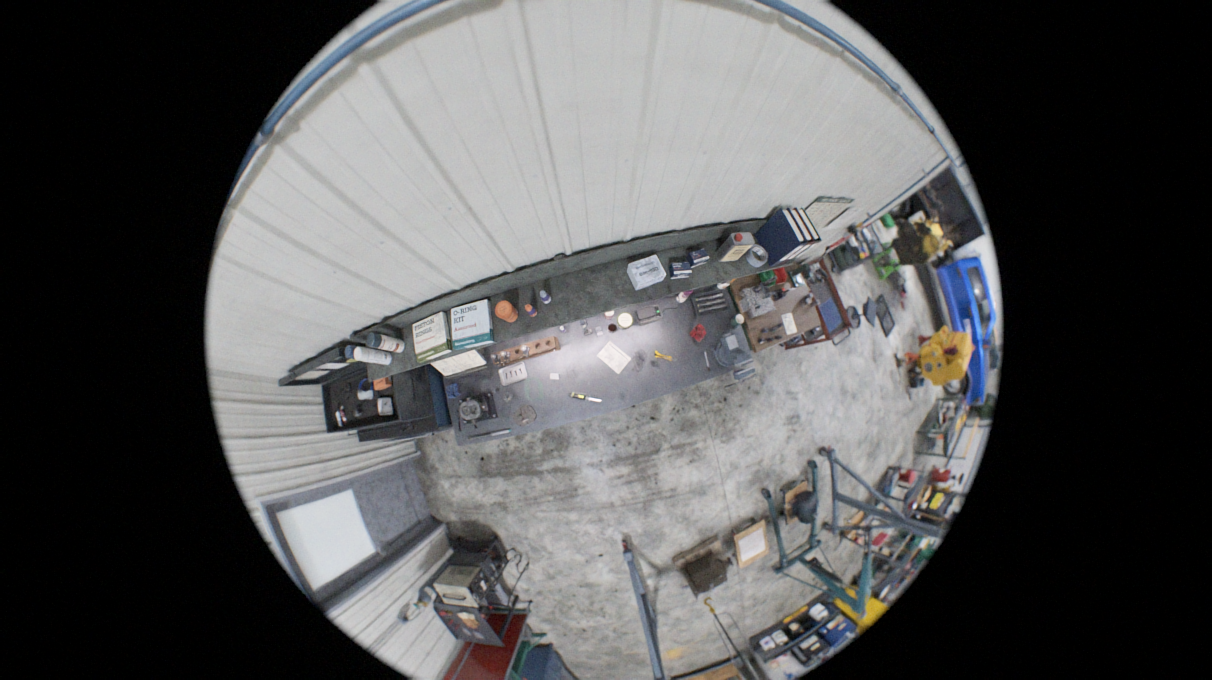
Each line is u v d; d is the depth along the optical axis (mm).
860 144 467
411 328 978
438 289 877
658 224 929
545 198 629
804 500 1826
